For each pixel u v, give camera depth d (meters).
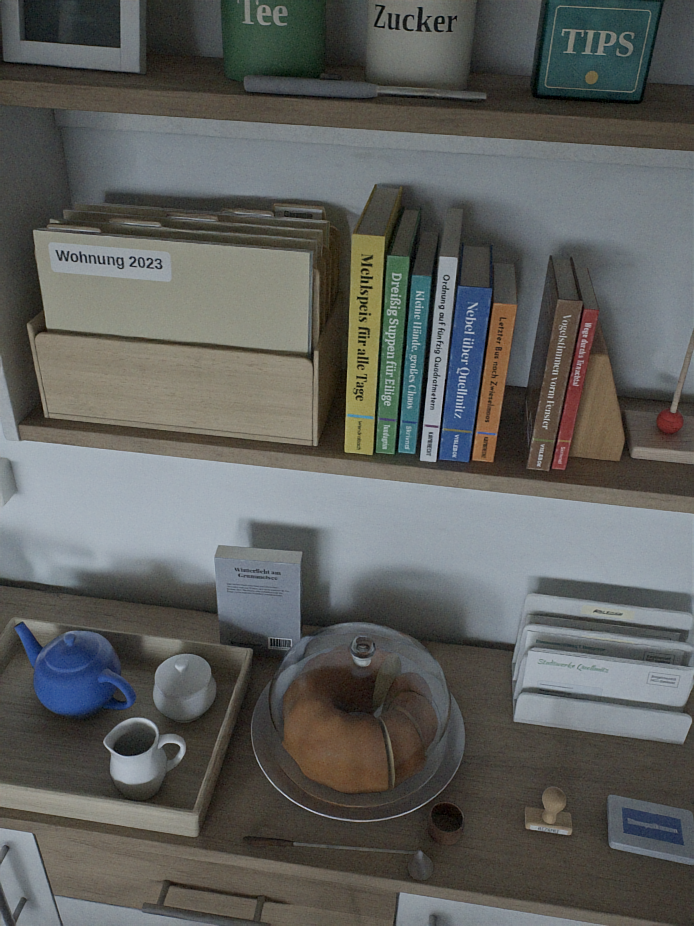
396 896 1.029
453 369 0.856
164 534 1.305
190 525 1.287
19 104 0.751
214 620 1.341
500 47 0.866
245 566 1.180
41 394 0.947
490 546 1.225
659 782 1.113
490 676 1.261
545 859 1.015
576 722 1.171
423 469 0.904
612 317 1.008
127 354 0.902
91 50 0.789
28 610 1.346
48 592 1.383
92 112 0.949
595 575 1.226
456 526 1.214
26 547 1.365
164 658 1.245
